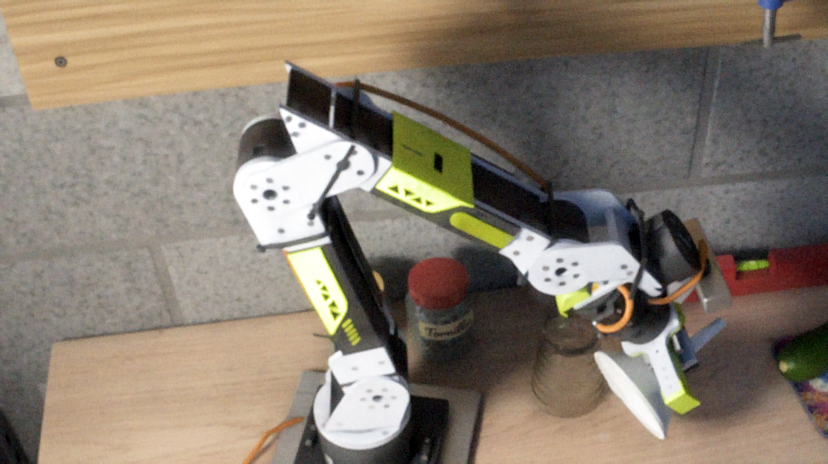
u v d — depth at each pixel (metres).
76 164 1.074
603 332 1.052
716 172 1.284
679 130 1.226
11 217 1.100
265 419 1.181
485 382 1.237
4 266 1.143
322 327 1.275
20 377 1.269
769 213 1.355
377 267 1.275
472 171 0.908
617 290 0.982
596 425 1.208
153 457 1.137
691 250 0.988
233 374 1.219
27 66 0.948
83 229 1.135
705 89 1.194
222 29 0.973
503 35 1.050
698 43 1.107
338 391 1.070
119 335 1.245
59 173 1.076
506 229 0.898
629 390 1.183
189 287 1.229
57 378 1.196
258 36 0.988
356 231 1.228
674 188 1.291
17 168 1.059
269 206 0.844
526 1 1.028
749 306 1.342
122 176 1.099
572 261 0.933
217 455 1.145
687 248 0.980
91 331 1.242
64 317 1.217
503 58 1.069
